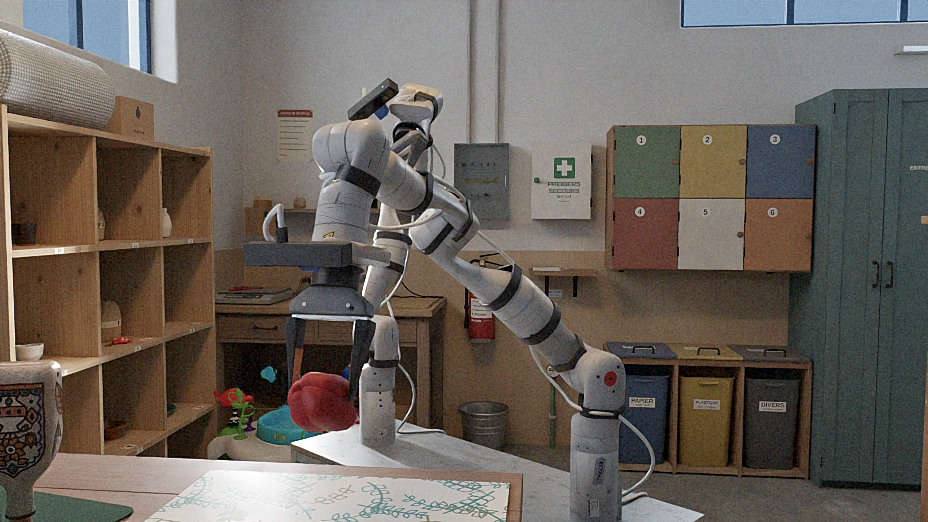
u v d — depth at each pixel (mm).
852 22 3920
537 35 3979
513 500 1048
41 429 927
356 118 1503
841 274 3393
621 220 3640
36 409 923
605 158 3980
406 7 4048
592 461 1347
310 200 4178
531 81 3998
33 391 921
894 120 3318
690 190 3594
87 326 2276
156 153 2626
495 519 975
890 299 3369
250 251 823
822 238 3462
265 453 2638
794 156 3530
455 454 1762
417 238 1211
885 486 3473
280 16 4130
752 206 3566
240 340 3683
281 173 4187
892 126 3321
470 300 3971
